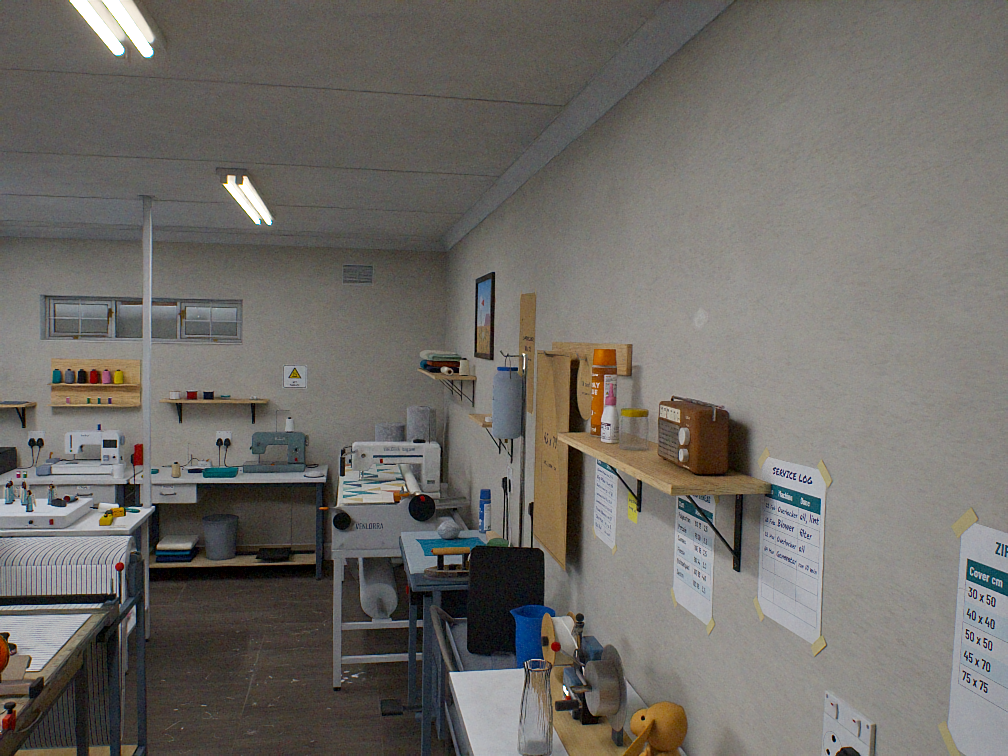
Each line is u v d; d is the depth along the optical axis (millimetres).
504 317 4084
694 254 1827
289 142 3247
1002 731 934
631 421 2226
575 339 2791
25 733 2113
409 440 6185
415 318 6578
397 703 3651
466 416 5371
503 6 1870
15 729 1897
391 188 4229
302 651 4620
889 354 1156
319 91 2540
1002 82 949
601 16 1916
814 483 1339
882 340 1172
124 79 2435
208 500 6350
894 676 1131
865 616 1200
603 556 2455
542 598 2720
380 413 6565
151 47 2070
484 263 4717
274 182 4113
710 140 1748
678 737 1521
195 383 6287
